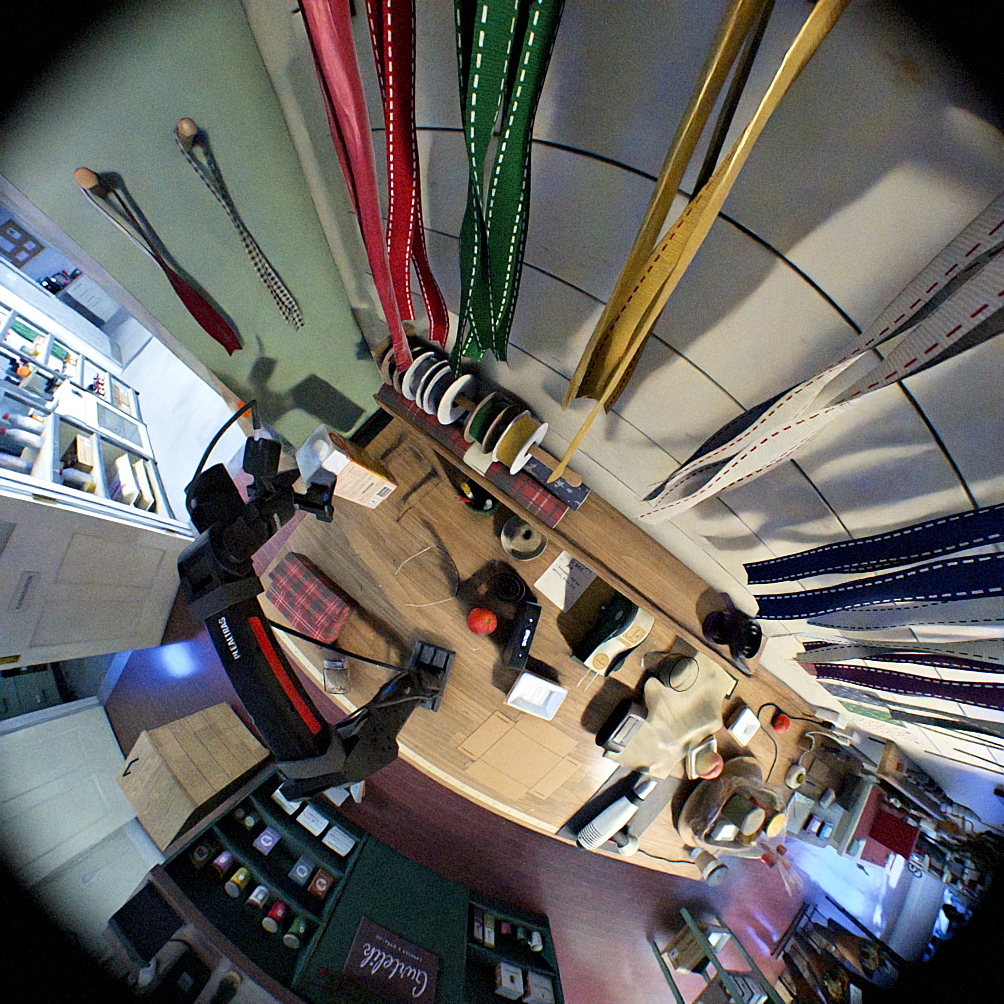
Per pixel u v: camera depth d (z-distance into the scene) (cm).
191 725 74.3
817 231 6.5
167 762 49.9
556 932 69.5
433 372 38.2
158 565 108.2
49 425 56.5
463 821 104.9
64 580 49.3
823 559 15.9
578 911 77.2
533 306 25.3
